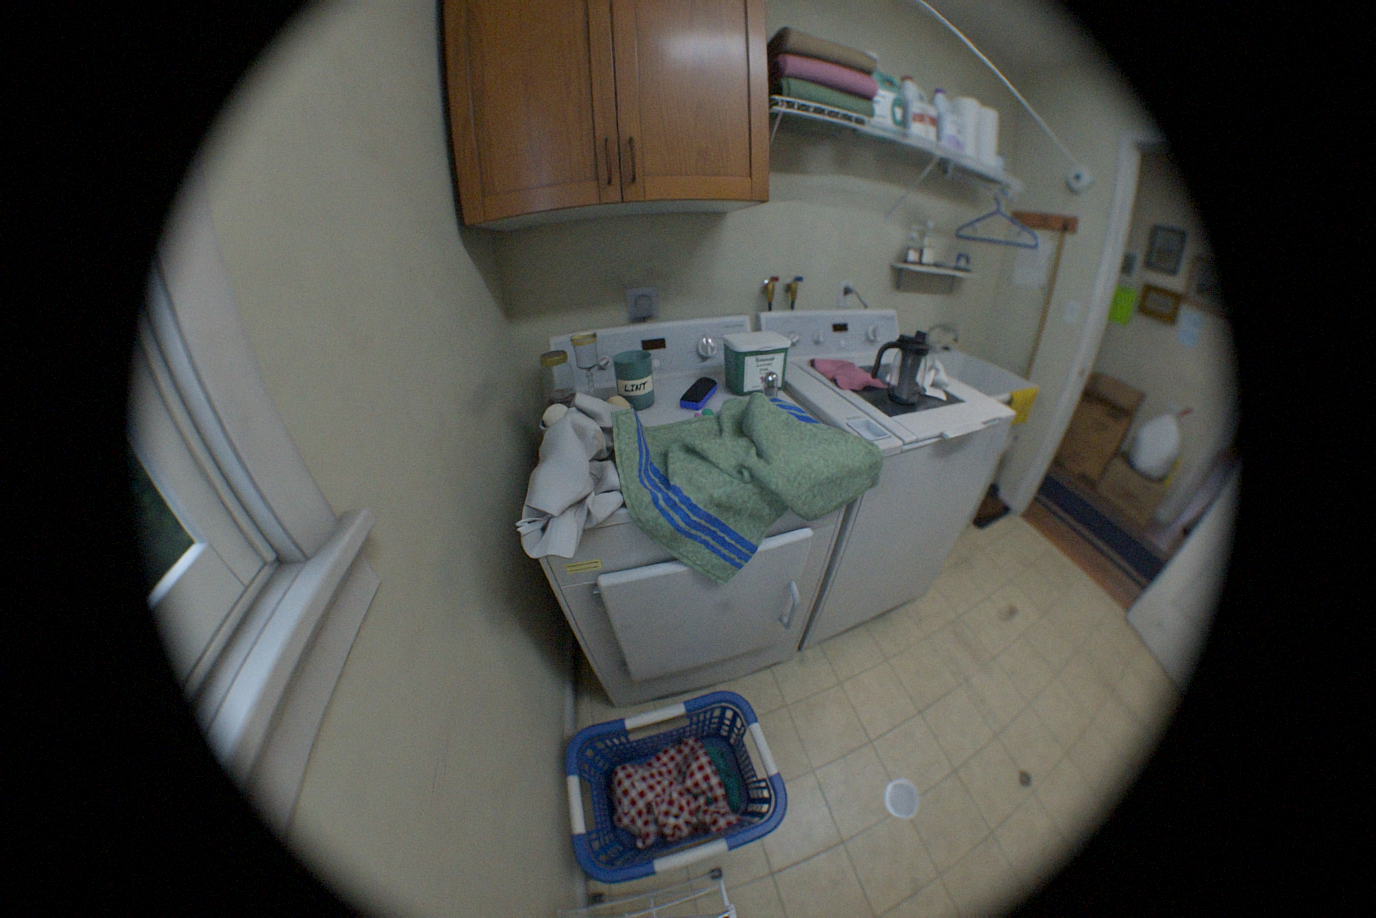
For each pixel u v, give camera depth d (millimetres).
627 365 830
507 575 778
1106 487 1472
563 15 480
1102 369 1607
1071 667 795
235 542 169
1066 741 594
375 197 361
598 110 611
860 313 1224
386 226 399
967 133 885
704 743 897
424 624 405
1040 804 481
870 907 429
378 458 379
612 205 753
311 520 236
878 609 1155
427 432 522
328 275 285
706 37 568
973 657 981
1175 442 1003
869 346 1245
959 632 1085
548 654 932
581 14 488
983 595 1199
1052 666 833
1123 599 918
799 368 1125
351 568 272
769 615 818
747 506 618
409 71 376
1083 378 1115
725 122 686
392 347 431
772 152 1005
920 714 863
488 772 422
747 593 737
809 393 946
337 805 151
